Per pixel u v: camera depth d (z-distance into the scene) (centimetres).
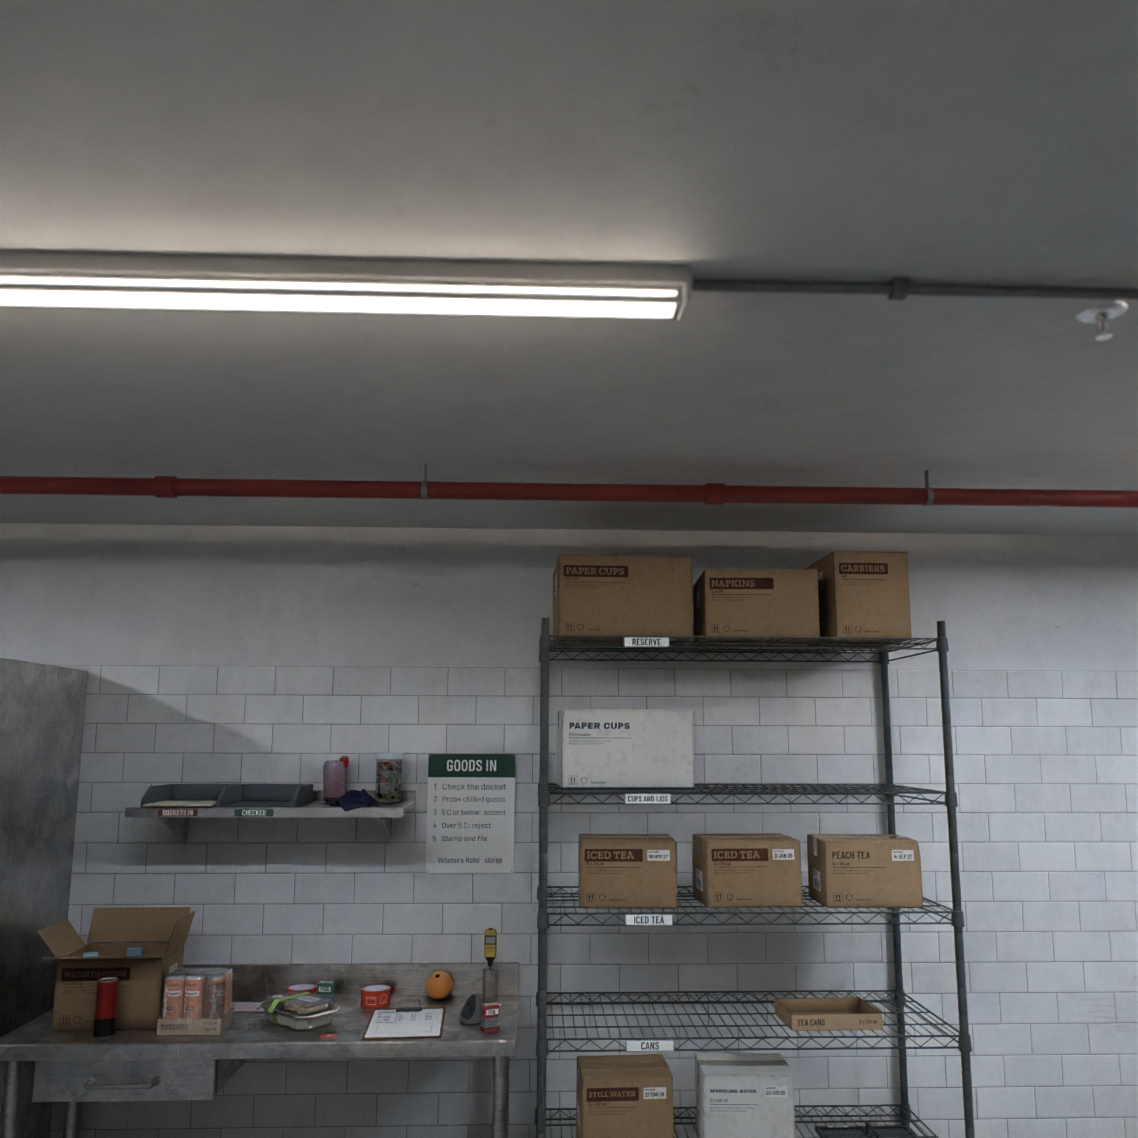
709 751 348.1
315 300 157.6
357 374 206.4
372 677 347.6
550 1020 331.7
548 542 357.9
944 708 297.9
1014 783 350.5
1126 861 347.7
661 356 196.1
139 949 305.4
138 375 207.3
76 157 129.3
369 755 343.3
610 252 154.2
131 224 146.2
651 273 157.7
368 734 344.4
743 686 352.3
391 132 123.8
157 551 351.8
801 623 308.4
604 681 350.6
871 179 133.8
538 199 139.1
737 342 189.1
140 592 349.2
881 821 346.6
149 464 275.1
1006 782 350.5
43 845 313.3
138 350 193.9
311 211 142.4
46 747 314.6
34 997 308.5
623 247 152.6
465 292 156.5
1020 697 355.5
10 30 106.1
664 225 146.0
